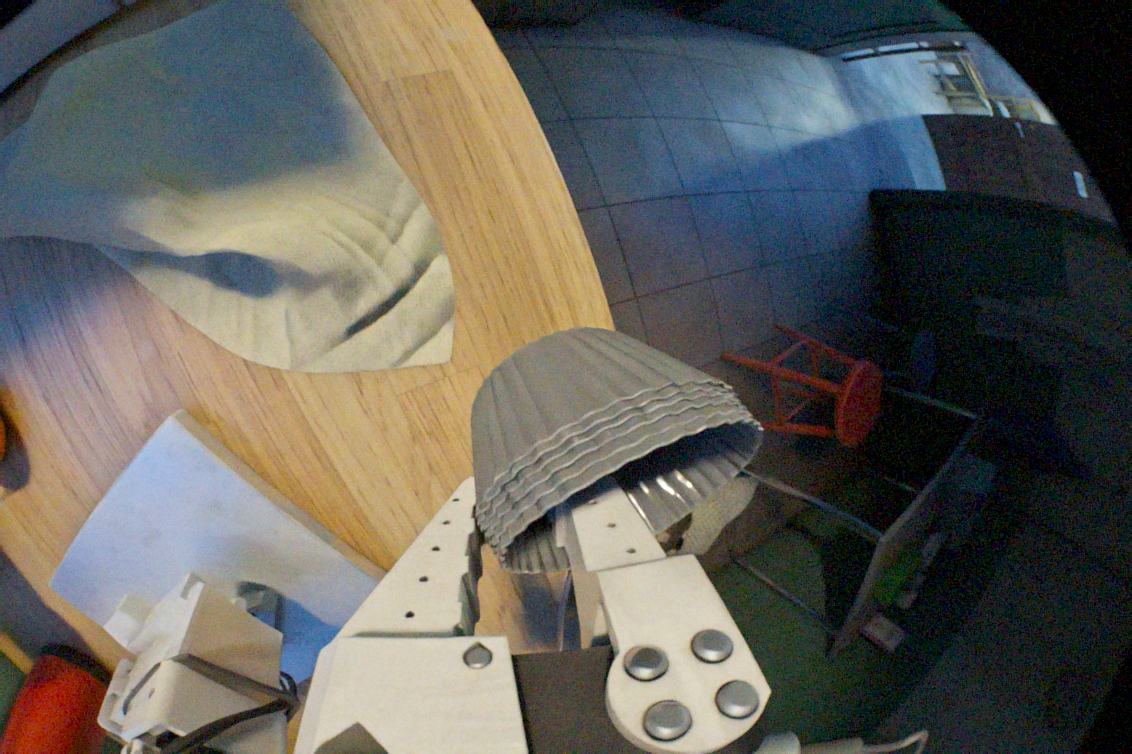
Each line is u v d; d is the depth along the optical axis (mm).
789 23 551
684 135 912
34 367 127
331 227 135
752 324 1242
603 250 1014
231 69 99
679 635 52
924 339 966
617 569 65
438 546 91
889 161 1127
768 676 1141
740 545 1697
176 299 143
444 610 73
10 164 58
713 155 959
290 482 193
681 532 1468
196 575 178
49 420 140
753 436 88
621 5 643
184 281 141
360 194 145
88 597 162
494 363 198
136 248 117
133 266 130
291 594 197
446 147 150
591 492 102
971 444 891
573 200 937
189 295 145
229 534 176
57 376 134
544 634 286
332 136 133
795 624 1280
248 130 117
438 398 197
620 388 75
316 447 190
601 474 67
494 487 83
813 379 988
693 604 56
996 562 875
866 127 1012
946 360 1254
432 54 124
